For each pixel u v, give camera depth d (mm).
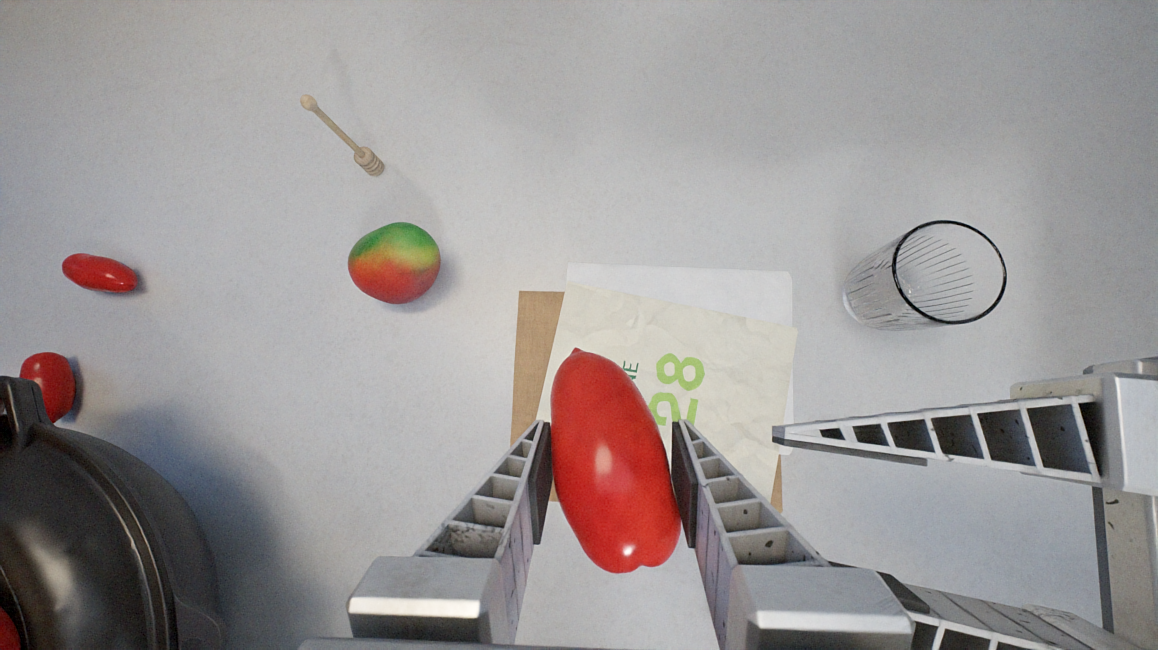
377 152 459
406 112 463
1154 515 93
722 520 97
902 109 428
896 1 446
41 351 449
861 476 381
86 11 511
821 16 449
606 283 419
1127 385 91
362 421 417
